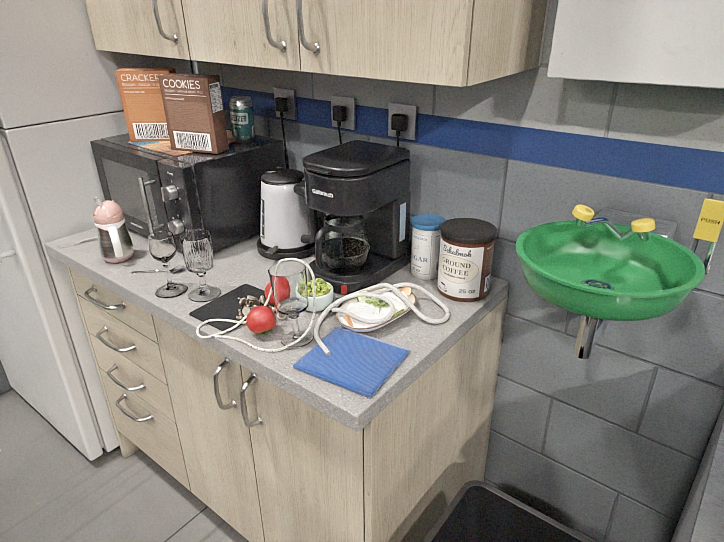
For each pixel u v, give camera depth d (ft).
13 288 5.763
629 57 2.883
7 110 4.759
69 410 6.195
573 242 3.525
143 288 4.402
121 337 5.238
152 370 5.052
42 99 4.946
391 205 4.308
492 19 2.958
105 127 5.457
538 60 3.601
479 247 3.927
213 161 4.631
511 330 4.612
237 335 3.773
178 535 5.725
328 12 3.281
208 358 4.229
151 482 6.347
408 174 4.302
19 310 5.942
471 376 4.341
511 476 5.255
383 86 4.514
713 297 3.521
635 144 3.470
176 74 4.625
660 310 2.774
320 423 3.545
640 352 3.965
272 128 5.567
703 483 2.843
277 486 4.292
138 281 4.511
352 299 4.198
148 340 4.848
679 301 2.806
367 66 3.245
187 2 4.054
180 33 4.240
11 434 7.091
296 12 3.245
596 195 3.742
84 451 6.458
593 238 3.504
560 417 4.629
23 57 4.743
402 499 3.914
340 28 3.268
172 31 4.293
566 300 2.861
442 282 4.183
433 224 4.275
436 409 3.945
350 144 4.404
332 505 3.845
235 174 4.859
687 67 2.743
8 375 7.546
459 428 4.467
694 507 2.892
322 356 3.493
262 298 4.098
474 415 4.683
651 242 3.305
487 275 4.098
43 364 6.160
